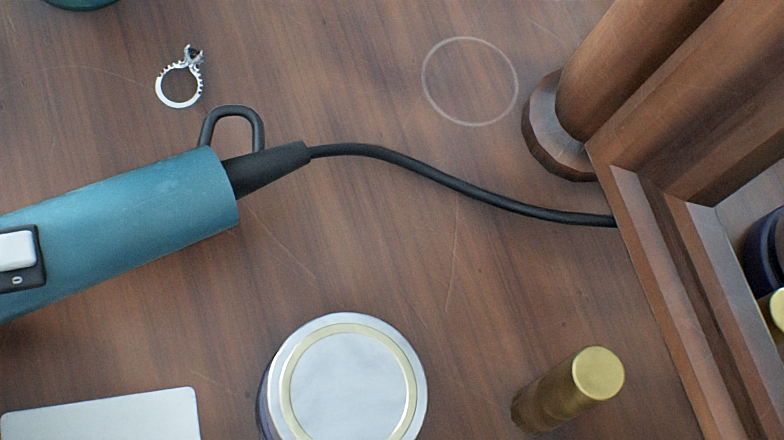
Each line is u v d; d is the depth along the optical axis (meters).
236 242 0.446
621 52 0.408
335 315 0.401
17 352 0.414
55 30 0.467
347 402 0.390
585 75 0.435
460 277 0.459
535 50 0.509
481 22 0.509
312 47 0.487
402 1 0.505
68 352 0.417
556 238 0.475
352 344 0.398
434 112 0.487
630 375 0.457
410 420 0.391
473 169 0.480
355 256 0.454
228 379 0.425
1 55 0.458
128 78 0.465
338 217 0.459
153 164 0.407
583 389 0.372
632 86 0.418
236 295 0.438
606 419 0.448
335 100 0.480
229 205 0.405
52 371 0.413
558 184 0.485
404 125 0.481
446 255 0.462
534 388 0.415
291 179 0.461
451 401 0.438
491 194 0.468
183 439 0.412
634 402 0.453
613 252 0.477
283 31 0.488
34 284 0.373
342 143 0.448
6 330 0.416
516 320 0.457
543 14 0.518
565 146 0.473
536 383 0.415
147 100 0.463
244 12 0.488
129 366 0.420
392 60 0.493
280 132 0.469
